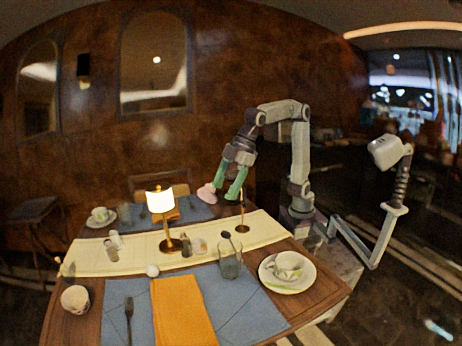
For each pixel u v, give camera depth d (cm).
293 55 160.2
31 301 61.3
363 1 82.7
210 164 162.1
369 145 32.3
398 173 27.6
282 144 148.1
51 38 74.0
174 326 31.2
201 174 161.6
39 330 41.6
